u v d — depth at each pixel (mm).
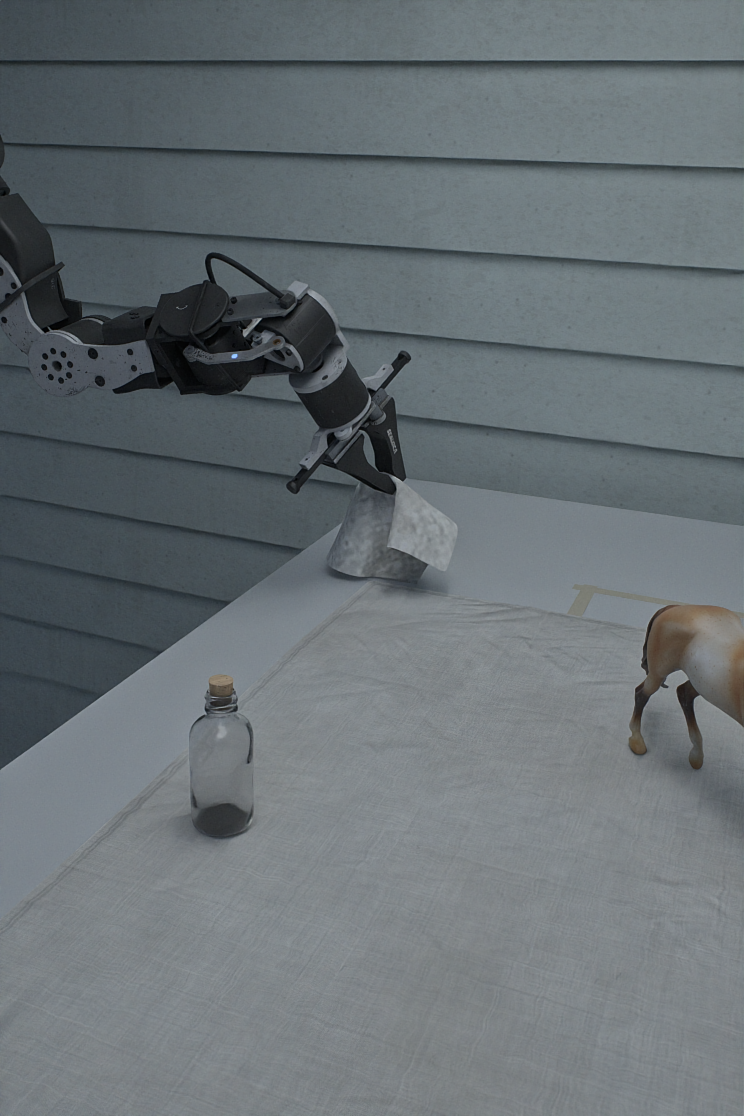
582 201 1334
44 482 1810
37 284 960
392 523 1018
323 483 1607
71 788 708
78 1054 498
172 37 1475
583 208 1335
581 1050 511
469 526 1257
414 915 599
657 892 626
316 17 1391
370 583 1072
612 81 1280
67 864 631
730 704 663
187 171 1535
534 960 568
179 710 813
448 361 1468
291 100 1440
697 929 596
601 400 1399
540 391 1427
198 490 1695
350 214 1454
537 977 556
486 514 1304
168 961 558
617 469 1421
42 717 1985
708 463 1374
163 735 777
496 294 1411
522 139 1335
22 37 1566
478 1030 521
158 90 1513
